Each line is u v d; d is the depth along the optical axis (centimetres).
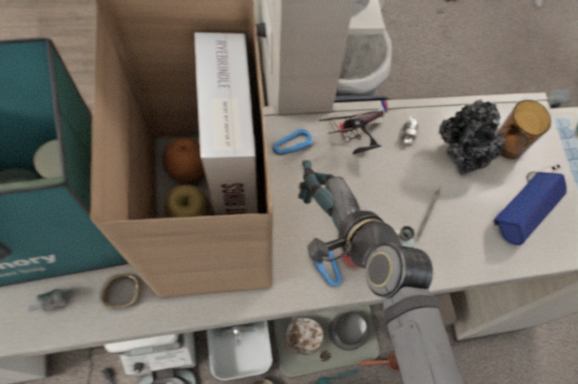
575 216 102.8
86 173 64.3
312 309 86.4
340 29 78.2
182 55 71.7
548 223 101.0
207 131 61.8
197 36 65.8
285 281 86.8
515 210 94.9
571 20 250.7
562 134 118.2
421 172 98.9
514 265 96.5
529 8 247.6
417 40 227.4
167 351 149.3
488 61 231.8
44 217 60.4
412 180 97.9
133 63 72.0
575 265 99.2
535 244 98.9
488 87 227.0
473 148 92.3
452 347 185.5
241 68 65.5
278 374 170.5
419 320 52.4
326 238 90.7
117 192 61.7
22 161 79.7
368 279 57.2
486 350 187.8
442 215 96.8
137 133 75.9
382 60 179.0
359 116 93.2
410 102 103.6
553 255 98.9
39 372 148.5
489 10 241.9
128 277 81.9
